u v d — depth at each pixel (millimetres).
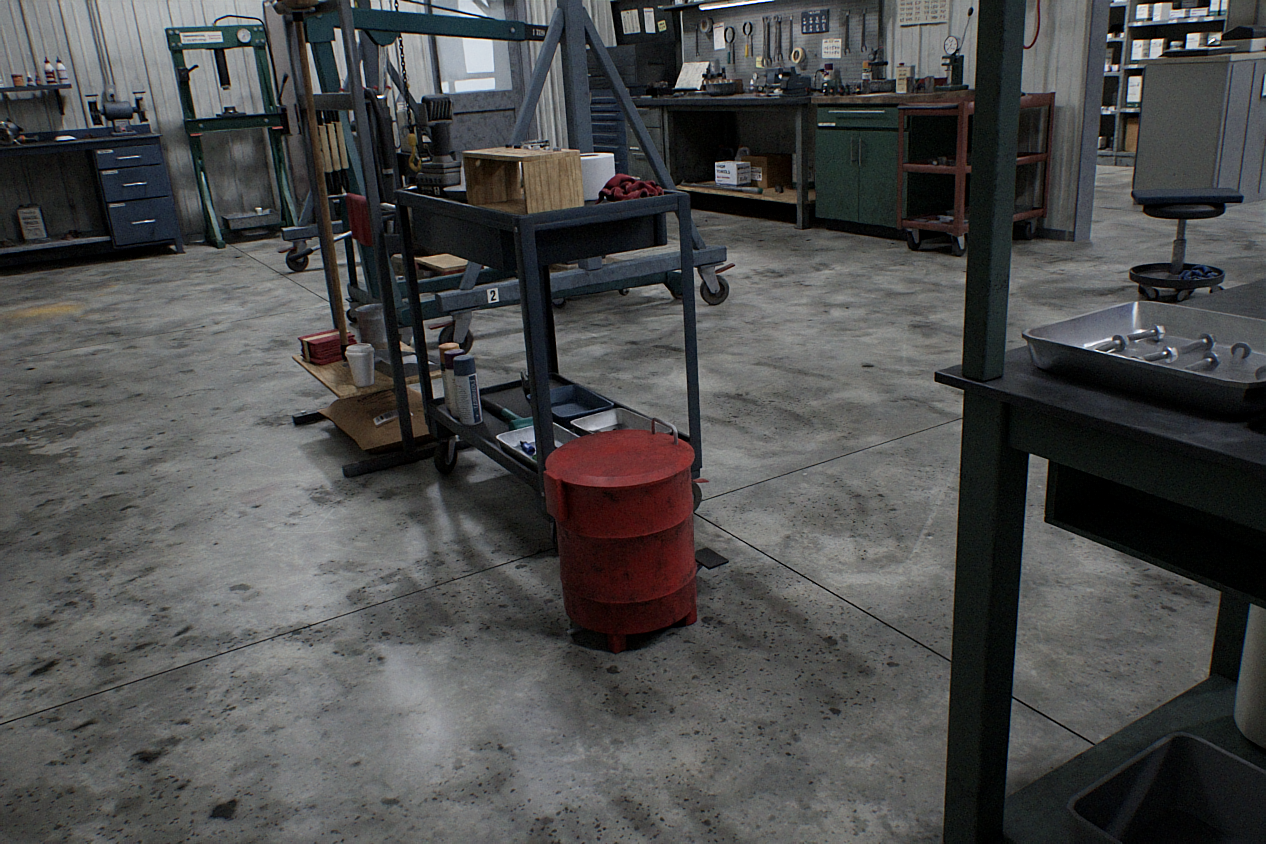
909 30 6906
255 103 8531
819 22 7525
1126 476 904
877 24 7065
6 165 7746
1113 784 1136
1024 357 1058
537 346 2366
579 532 2093
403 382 3236
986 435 1019
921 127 6244
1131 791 1161
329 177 3510
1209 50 6675
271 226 8477
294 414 3771
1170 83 6914
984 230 946
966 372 1003
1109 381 949
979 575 1071
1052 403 920
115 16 7870
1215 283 4543
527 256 2294
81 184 8036
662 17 9221
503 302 4912
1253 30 6769
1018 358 1056
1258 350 1010
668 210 2462
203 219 8561
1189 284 4524
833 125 6745
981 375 988
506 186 2598
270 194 8776
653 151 4749
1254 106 6834
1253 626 1281
